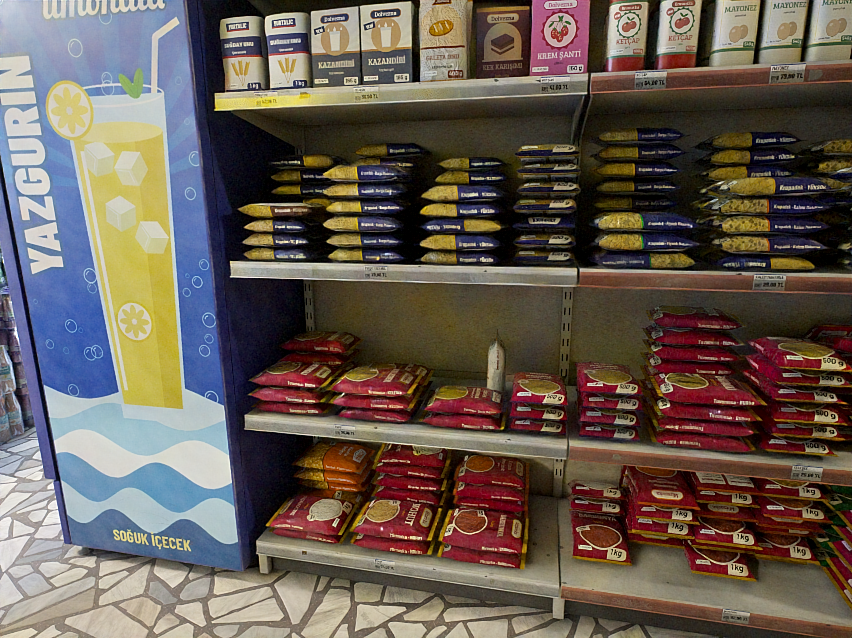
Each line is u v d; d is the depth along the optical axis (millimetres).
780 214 1117
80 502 1651
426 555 1508
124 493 1604
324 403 1494
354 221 1292
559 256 1242
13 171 1429
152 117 1308
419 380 1455
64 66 1327
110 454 1581
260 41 1268
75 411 1572
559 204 1214
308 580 1583
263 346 1634
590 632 1388
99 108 1333
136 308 1444
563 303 1644
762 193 1102
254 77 1278
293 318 1824
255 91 1268
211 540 1572
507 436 1345
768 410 1241
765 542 1421
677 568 1448
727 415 1214
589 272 1198
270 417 1467
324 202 1490
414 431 1382
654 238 1161
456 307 1733
